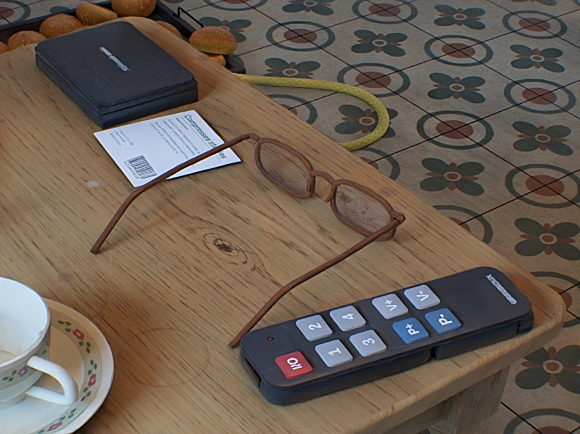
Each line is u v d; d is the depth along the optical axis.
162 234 0.782
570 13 2.318
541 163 1.891
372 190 0.829
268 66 2.104
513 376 1.506
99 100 0.867
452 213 1.778
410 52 2.162
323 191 0.826
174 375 0.679
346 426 0.652
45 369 0.603
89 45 0.932
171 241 0.777
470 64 2.136
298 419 0.655
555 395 1.480
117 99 0.869
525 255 1.703
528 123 1.985
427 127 1.963
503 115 2.002
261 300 0.734
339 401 0.667
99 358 0.663
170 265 0.757
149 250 0.768
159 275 0.749
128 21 1.014
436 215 0.808
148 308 0.724
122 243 0.773
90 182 0.825
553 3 2.350
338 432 0.648
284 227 0.792
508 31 2.244
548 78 2.108
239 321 0.718
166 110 0.901
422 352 0.682
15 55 0.963
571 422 1.442
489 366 0.703
